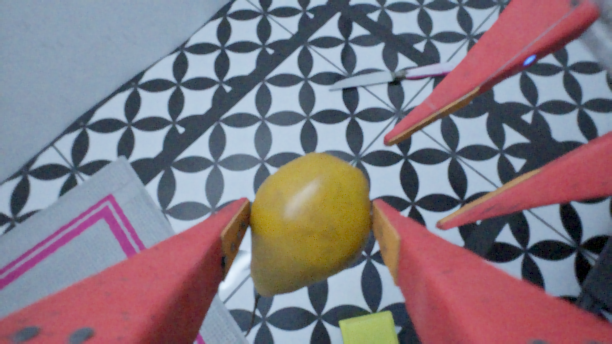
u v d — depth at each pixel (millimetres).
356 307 449
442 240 116
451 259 101
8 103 452
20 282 463
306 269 152
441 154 524
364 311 447
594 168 144
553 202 146
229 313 445
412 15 623
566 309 76
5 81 434
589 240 475
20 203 507
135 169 523
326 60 591
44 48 443
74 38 464
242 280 463
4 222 497
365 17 623
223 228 128
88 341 64
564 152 522
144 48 557
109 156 532
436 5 631
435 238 118
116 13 481
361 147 531
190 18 588
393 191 504
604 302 422
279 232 148
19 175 523
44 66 459
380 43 602
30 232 488
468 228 483
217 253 118
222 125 548
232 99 565
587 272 460
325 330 439
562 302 79
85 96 540
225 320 443
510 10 164
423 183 508
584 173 144
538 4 161
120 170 520
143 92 573
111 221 492
